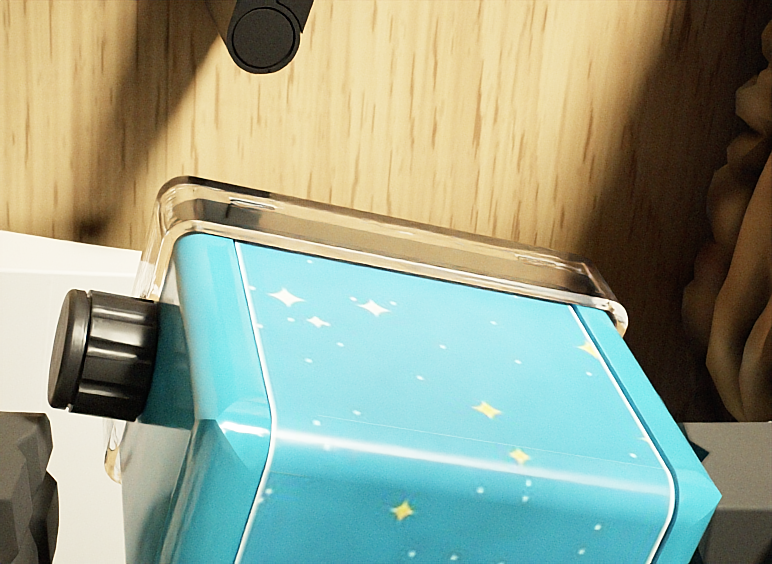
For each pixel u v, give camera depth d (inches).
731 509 5.37
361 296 5.65
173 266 5.62
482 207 11.83
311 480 4.72
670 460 5.23
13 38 10.17
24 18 10.12
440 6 10.90
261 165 11.13
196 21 10.46
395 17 10.85
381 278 5.85
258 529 4.78
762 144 11.55
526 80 11.39
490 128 11.51
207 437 4.64
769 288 11.25
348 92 11.04
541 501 4.96
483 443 4.95
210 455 4.64
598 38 11.38
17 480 5.42
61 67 10.36
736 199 11.80
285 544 4.83
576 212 12.10
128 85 10.55
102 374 5.56
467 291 6.00
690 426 5.84
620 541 5.12
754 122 11.54
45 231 10.92
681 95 11.83
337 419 4.80
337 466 4.73
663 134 11.96
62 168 10.72
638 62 11.58
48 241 10.66
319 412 4.80
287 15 8.93
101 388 5.60
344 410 4.86
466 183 11.69
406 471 4.80
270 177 11.20
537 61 11.34
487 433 5.02
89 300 5.71
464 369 5.38
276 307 5.35
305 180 11.29
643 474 5.12
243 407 4.66
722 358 11.53
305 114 11.03
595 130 11.77
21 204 10.77
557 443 5.11
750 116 11.53
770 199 11.11
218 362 4.87
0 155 10.55
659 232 12.42
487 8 11.01
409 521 4.89
